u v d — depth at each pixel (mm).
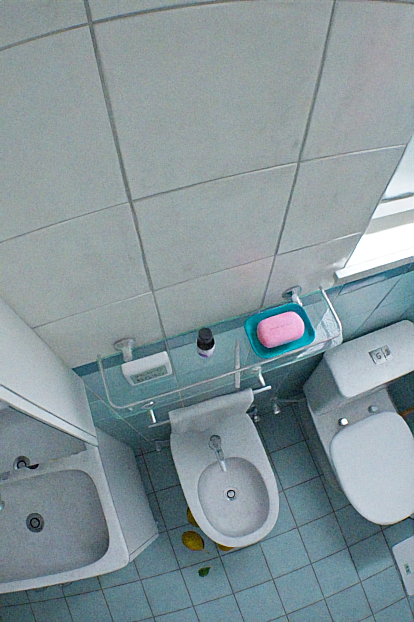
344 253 698
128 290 569
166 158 373
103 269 503
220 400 1163
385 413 1523
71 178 353
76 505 1145
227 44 278
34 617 1502
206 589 1598
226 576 1626
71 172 347
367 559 1637
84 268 487
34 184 342
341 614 1520
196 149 375
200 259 561
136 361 638
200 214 470
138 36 250
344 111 382
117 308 605
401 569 1582
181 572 1635
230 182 436
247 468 1592
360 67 331
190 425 1294
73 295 531
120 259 497
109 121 312
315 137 408
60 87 266
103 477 1063
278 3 252
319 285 793
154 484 1820
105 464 1152
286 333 696
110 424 1257
